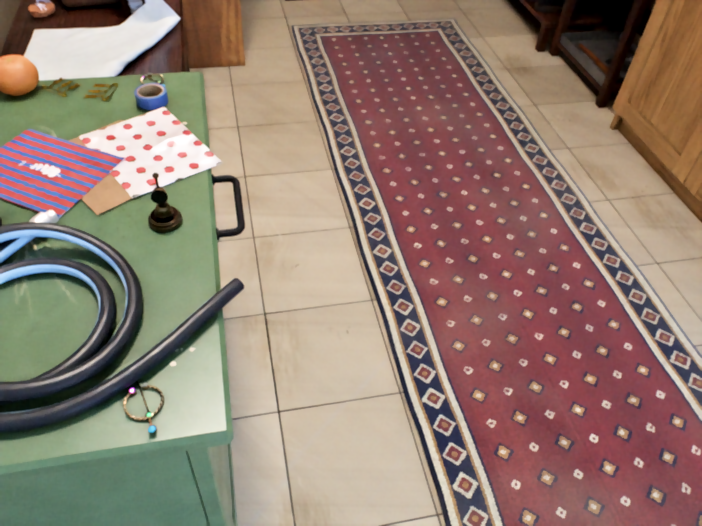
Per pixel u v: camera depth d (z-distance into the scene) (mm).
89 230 729
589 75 2093
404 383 1239
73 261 669
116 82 969
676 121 1654
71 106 915
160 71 1195
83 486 582
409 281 1443
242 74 2104
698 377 1283
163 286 673
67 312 641
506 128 1927
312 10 2494
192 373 596
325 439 1157
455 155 1815
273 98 2005
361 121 1920
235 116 1919
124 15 1359
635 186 1760
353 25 2387
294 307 1383
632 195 1730
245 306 1378
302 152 1801
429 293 1422
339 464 1122
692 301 1452
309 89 2055
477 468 1120
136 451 541
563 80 2181
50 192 771
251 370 1258
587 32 2252
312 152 1803
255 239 1531
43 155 822
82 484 579
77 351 586
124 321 614
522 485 1104
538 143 1871
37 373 587
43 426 549
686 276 1510
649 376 1285
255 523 1041
